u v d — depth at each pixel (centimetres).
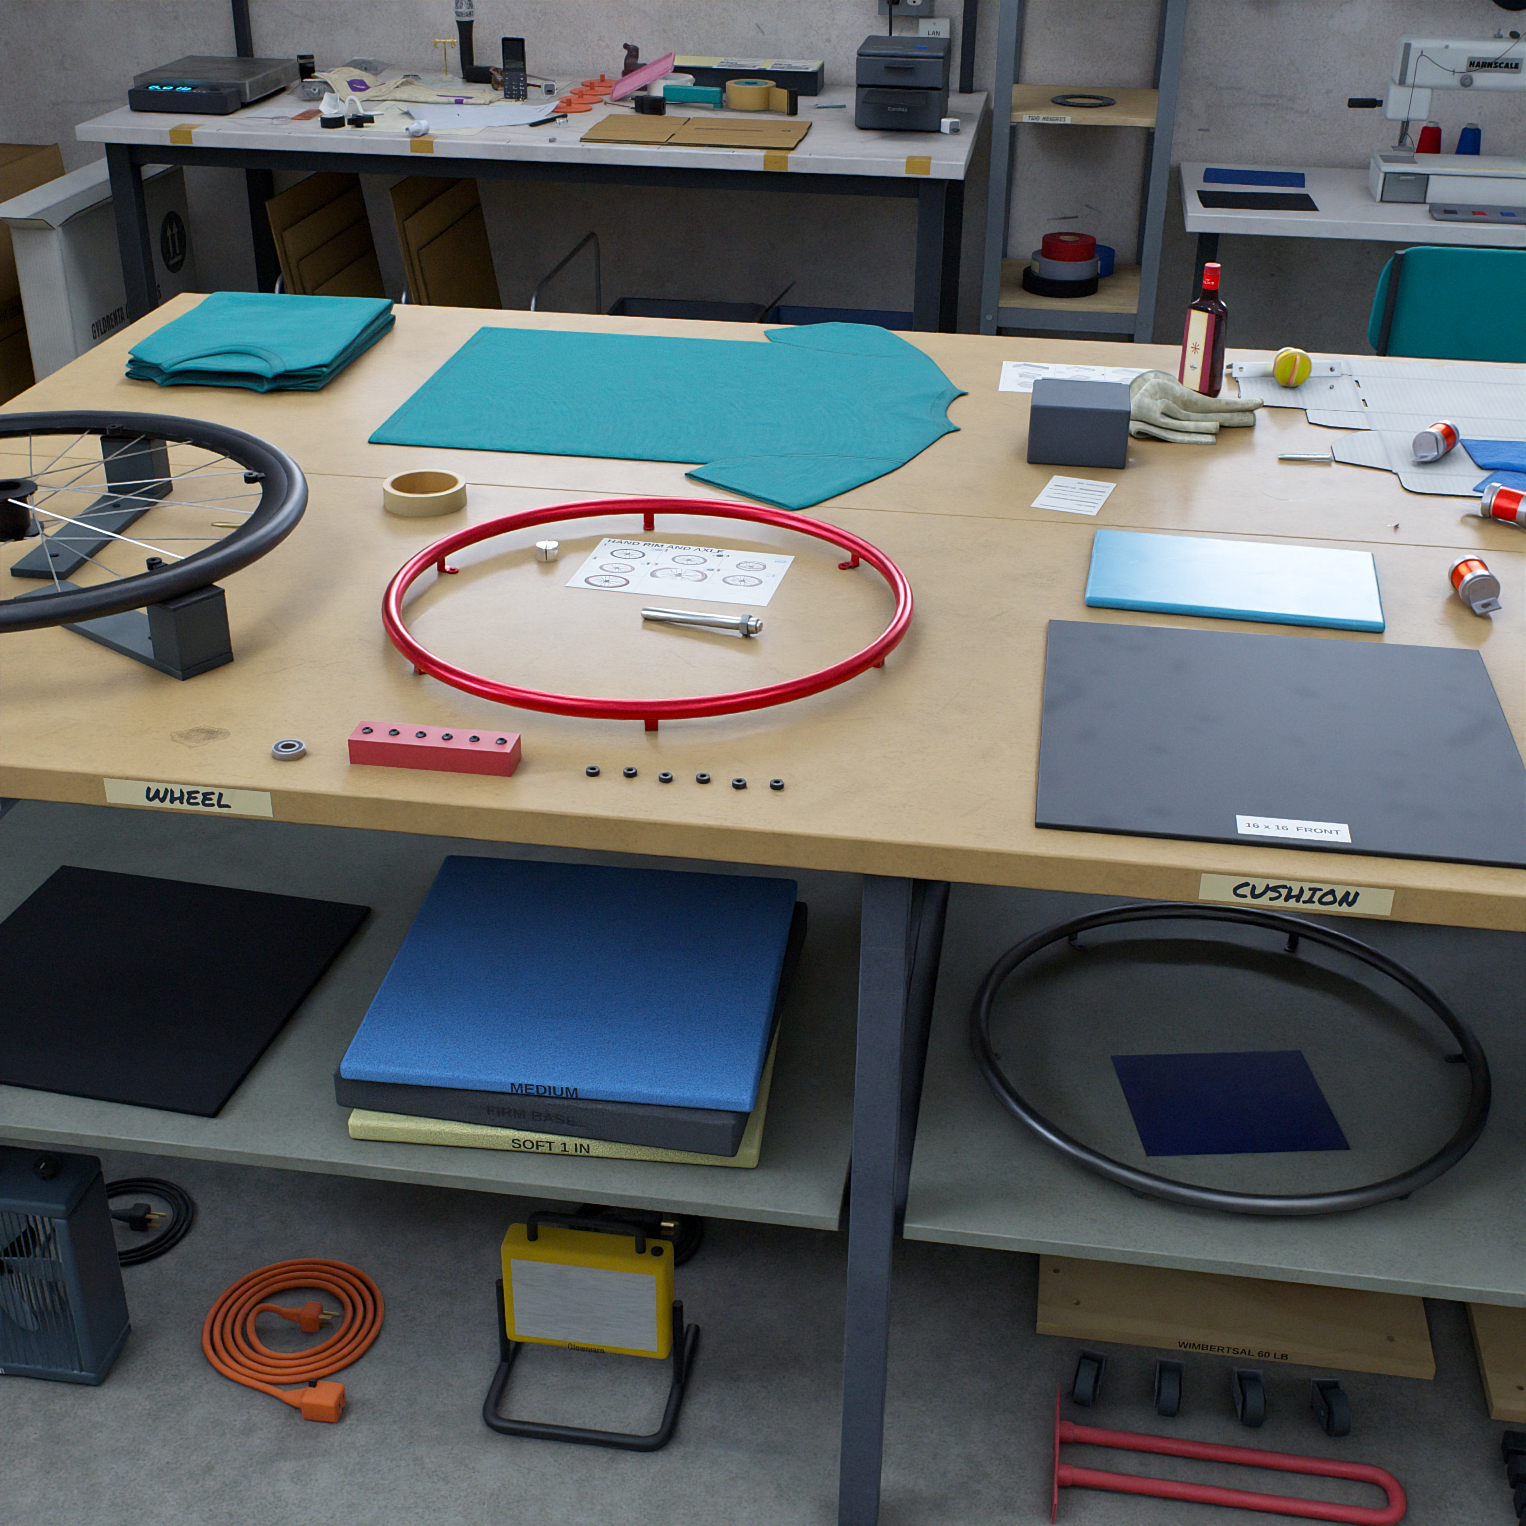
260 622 198.4
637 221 484.7
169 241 480.2
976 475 238.9
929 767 172.8
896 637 190.5
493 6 466.3
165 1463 213.0
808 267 483.5
